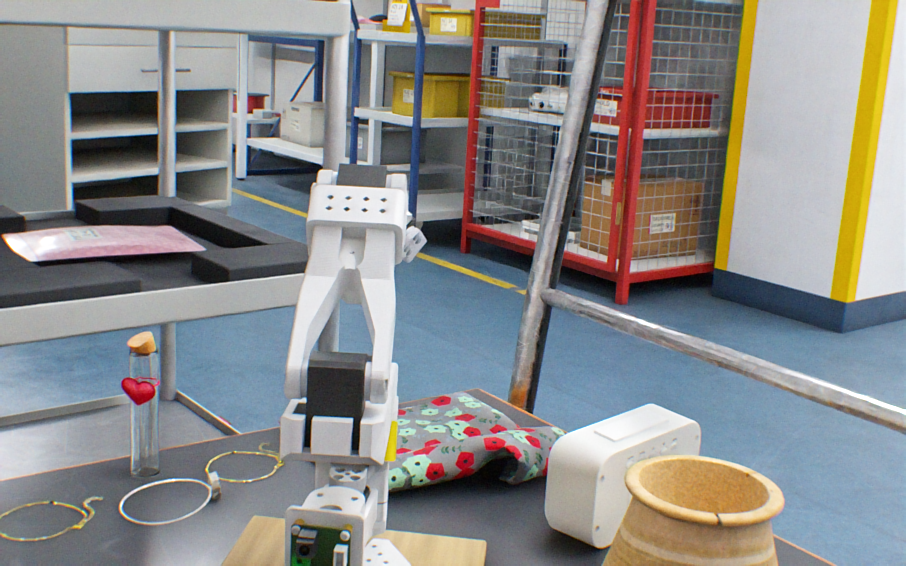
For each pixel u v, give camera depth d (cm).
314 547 55.7
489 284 360.3
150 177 439.9
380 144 451.5
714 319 331.1
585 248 375.6
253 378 253.8
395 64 541.1
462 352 283.4
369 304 55.4
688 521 59.7
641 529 62.6
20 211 370.7
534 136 416.8
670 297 356.2
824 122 321.1
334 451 51.8
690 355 89.3
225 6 119.5
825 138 321.3
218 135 412.4
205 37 387.9
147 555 69.6
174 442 165.2
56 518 73.9
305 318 54.6
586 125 101.9
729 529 60.1
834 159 319.5
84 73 347.9
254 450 87.6
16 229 152.2
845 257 319.0
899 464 222.6
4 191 374.7
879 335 322.9
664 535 61.2
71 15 108.9
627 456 73.7
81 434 166.1
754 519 59.7
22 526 72.4
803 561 73.8
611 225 338.9
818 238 326.5
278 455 86.4
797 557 74.3
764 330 321.6
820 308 327.7
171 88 171.3
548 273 104.1
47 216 165.4
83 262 138.5
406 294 340.8
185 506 76.9
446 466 80.8
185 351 271.0
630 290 362.9
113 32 354.4
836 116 317.6
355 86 423.3
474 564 68.4
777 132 334.9
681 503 68.0
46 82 350.6
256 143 544.9
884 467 220.6
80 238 140.2
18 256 127.9
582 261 351.1
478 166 494.1
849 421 246.9
